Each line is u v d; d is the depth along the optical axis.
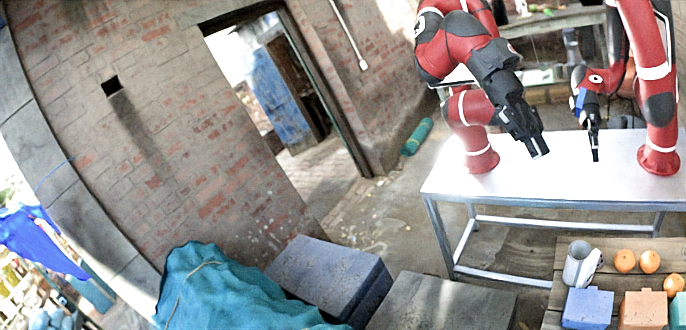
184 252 1.231
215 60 1.649
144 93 1.332
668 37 0.274
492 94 0.434
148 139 1.357
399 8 3.350
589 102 0.570
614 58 0.497
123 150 1.249
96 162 1.134
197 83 1.568
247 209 1.800
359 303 1.288
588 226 1.050
